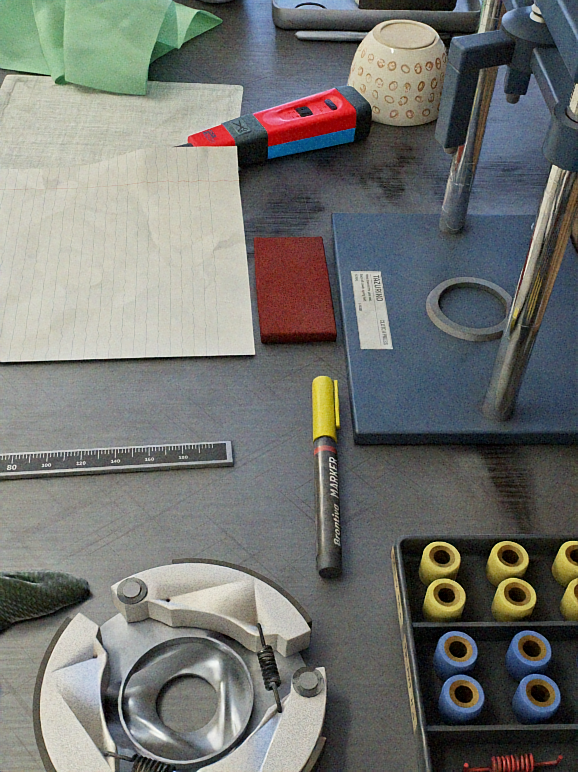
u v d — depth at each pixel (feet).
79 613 1.438
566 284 2.072
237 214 2.260
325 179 2.383
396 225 2.197
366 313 1.980
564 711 1.425
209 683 1.444
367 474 1.735
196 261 2.137
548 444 1.802
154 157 2.313
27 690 1.426
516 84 1.749
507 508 1.694
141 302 2.034
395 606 1.547
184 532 1.632
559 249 1.488
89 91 2.626
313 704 1.353
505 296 2.016
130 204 2.268
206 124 2.533
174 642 1.464
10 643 1.477
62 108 2.560
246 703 1.408
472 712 1.357
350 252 2.121
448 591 1.504
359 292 2.026
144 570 1.576
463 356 1.903
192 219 2.239
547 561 1.608
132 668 1.423
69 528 1.629
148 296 2.049
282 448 1.770
